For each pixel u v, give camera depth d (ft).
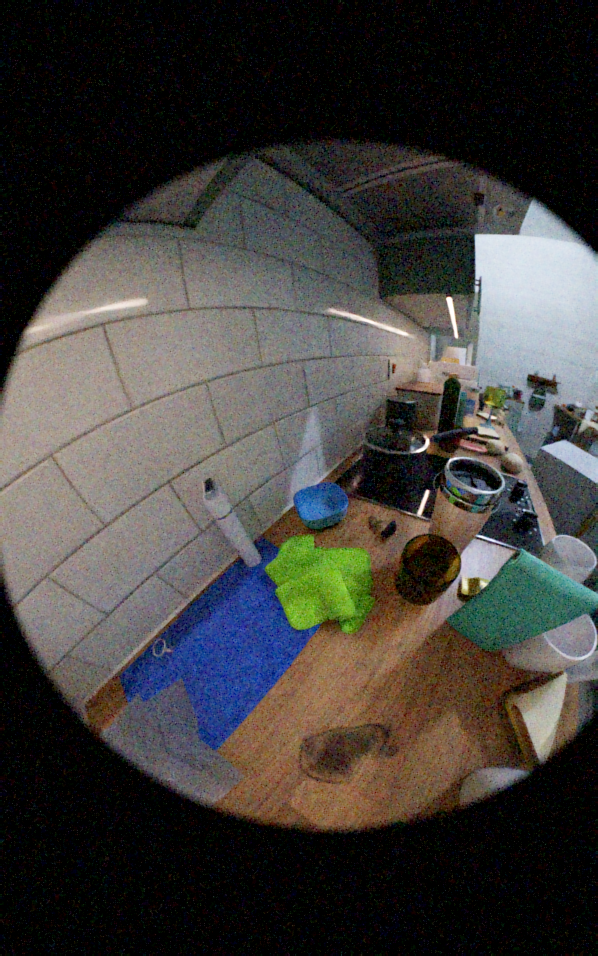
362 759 0.291
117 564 0.482
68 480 0.304
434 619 0.698
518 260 3.003
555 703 0.203
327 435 1.569
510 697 0.310
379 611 0.773
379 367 2.031
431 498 1.323
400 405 1.930
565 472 1.899
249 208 0.360
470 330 4.661
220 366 0.690
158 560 0.651
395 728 0.370
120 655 0.441
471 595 0.717
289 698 0.483
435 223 0.688
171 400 0.568
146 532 0.592
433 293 1.287
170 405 0.572
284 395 1.069
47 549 0.241
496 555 0.889
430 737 0.318
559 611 0.258
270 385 0.961
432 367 3.751
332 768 0.268
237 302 0.608
